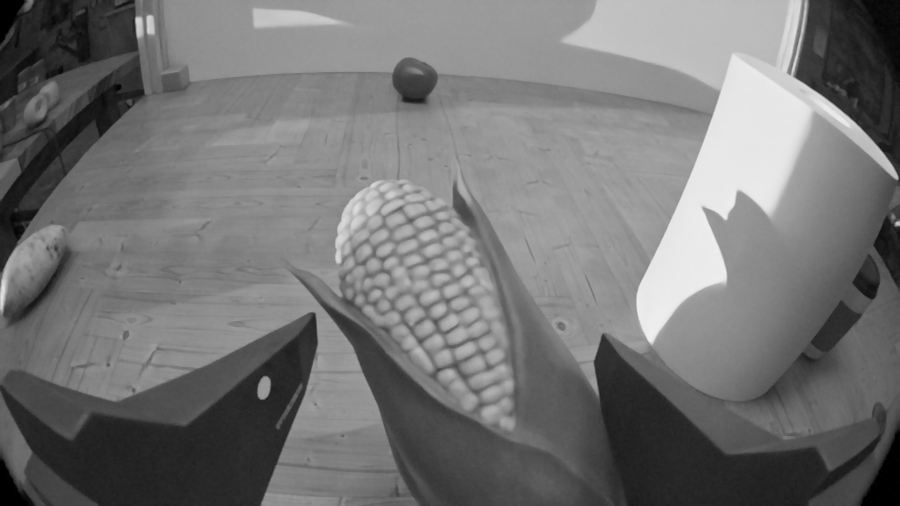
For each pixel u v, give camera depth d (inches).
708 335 9.45
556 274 13.39
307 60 25.28
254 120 20.04
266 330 10.68
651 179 19.11
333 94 23.08
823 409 9.34
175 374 9.18
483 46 25.93
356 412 9.26
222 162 16.79
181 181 15.53
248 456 2.96
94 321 9.79
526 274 13.27
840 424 8.71
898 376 9.56
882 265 16.93
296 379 3.81
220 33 22.94
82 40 96.56
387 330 3.97
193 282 11.58
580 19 24.91
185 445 2.18
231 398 2.73
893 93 117.04
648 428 3.17
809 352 10.96
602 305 12.52
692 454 2.54
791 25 23.25
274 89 23.45
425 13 24.15
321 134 19.15
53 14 77.55
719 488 2.15
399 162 17.68
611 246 14.77
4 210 20.48
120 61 35.25
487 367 3.72
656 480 2.92
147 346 9.61
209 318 10.69
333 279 12.34
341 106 21.79
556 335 4.34
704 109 29.73
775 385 10.29
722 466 2.19
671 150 22.30
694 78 27.89
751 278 8.05
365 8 23.52
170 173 15.94
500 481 3.43
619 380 3.75
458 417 3.55
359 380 9.92
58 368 8.23
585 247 14.57
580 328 11.77
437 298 3.88
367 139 19.04
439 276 3.96
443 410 3.60
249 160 17.02
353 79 25.20
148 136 18.52
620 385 3.72
